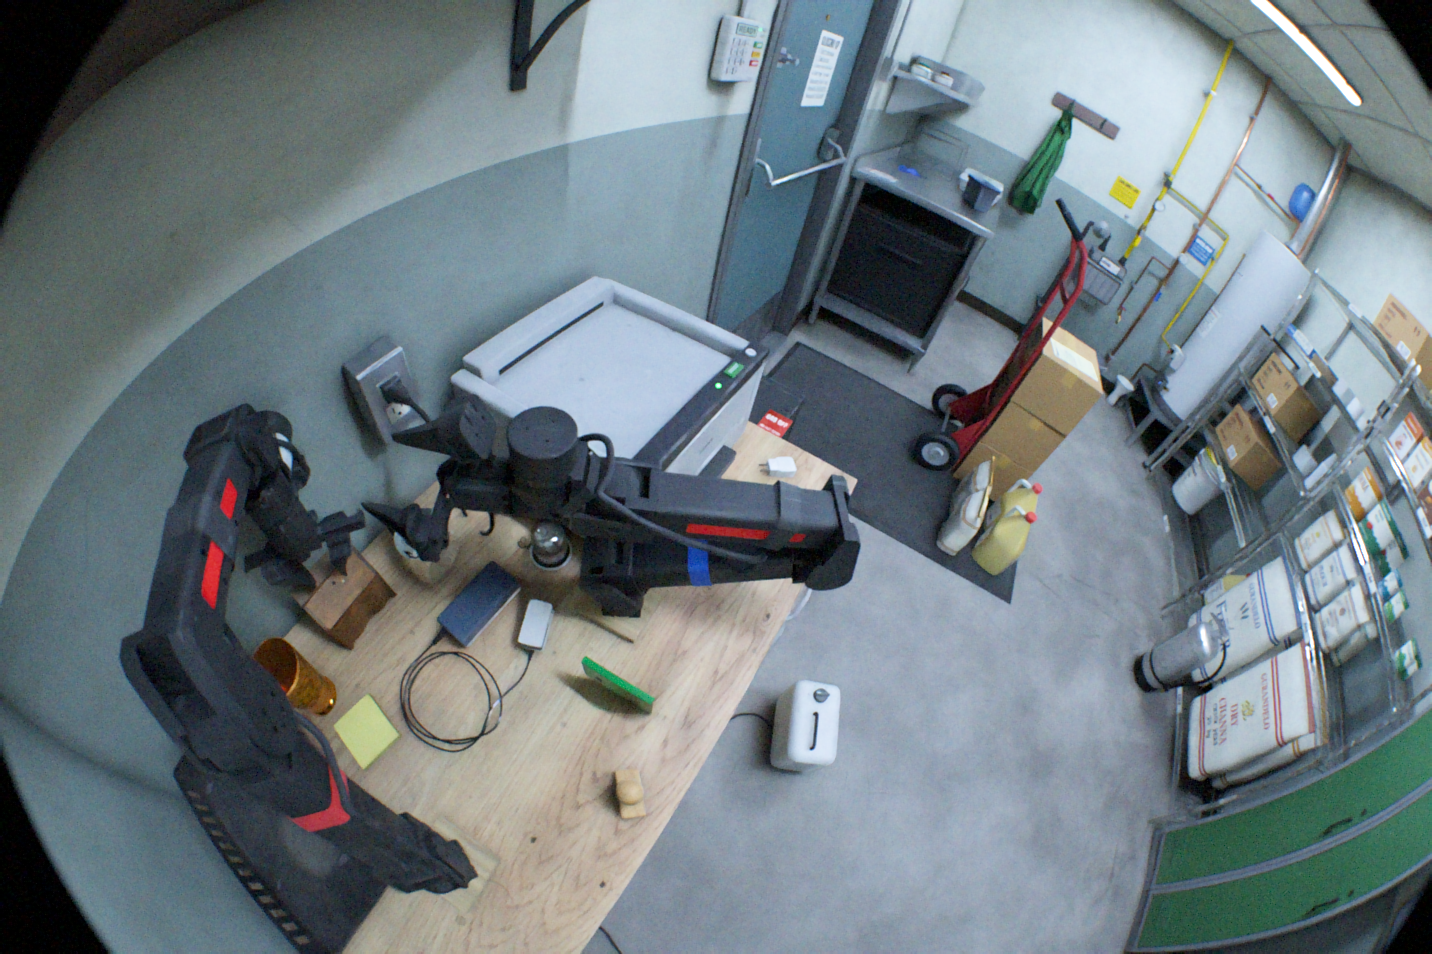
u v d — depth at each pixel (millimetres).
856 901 1009
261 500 308
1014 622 1679
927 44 1755
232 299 273
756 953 883
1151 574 2023
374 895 336
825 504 512
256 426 285
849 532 492
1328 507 1196
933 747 1333
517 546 691
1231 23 719
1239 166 1482
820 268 2381
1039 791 1270
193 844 214
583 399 661
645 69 602
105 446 165
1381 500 705
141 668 107
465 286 583
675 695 613
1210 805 950
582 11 423
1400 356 546
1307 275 1318
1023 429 1748
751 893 993
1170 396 2448
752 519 478
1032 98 2089
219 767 145
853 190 1997
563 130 560
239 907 202
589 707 577
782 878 1031
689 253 1121
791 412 1327
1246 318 1792
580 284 823
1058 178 2366
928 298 2274
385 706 498
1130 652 1692
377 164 351
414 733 469
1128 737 1432
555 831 469
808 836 1116
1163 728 1472
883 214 2092
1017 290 3037
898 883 1052
